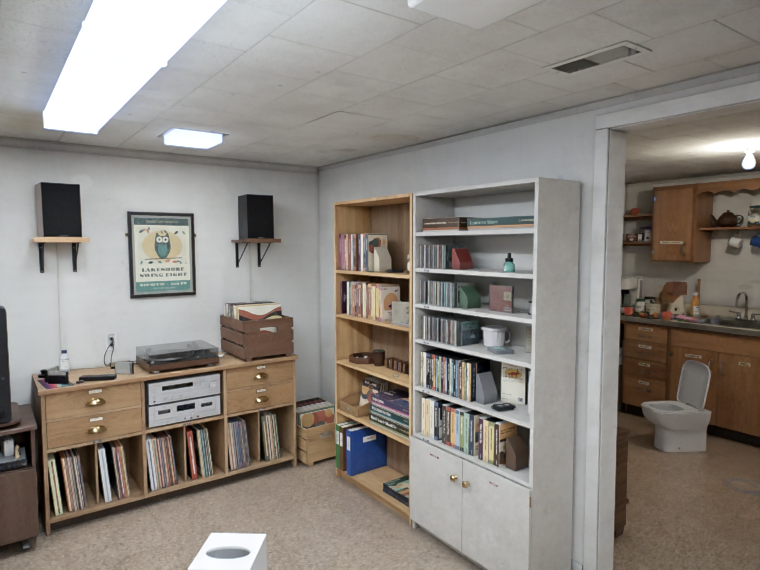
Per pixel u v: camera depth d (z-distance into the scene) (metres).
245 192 3.918
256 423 3.688
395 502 3.124
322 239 4.255
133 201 3.485
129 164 3.458
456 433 2.697
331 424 3.906
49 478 2.991
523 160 2.639
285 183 4.099
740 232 4.682
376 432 3.574
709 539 2.886
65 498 3.084
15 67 1.859
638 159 3.891
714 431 4.437
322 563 2.661
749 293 4.649
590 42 1.629
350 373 3.643
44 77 1.966
